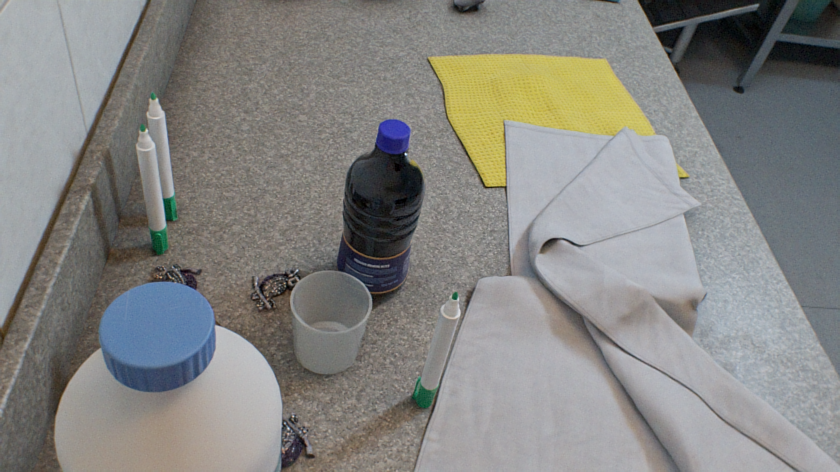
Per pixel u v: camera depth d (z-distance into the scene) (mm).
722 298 678
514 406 554
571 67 924
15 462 430
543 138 803
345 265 582
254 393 296
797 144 2572
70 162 551
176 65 796
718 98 2709
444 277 639
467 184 734
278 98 784
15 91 444
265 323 573
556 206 709
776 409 596
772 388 611
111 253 597
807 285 2051
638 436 553
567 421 552
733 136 2540
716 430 565
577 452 535
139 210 636
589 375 586
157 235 587
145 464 267
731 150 2475
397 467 506
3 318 451
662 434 541
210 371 278
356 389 544
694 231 740
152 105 549
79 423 275
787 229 2217
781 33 2731
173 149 699
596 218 719
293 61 838
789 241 2178
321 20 913
